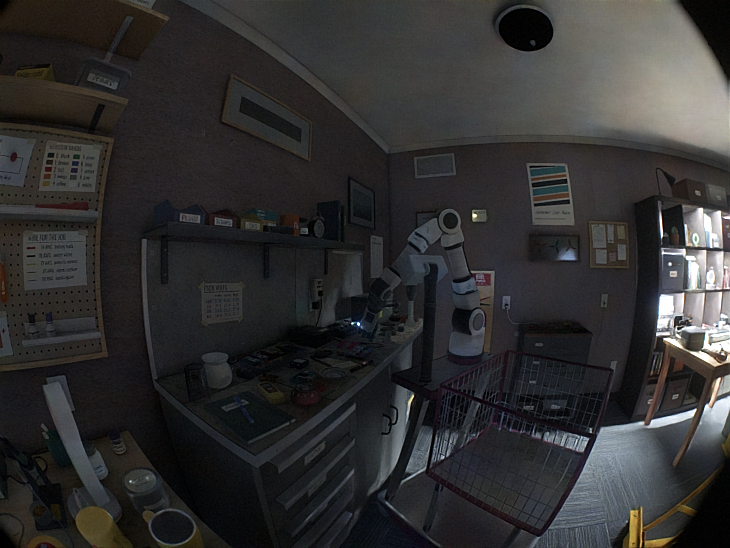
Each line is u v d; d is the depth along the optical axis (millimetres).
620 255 1446
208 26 739
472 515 760
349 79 1427
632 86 664
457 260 1012
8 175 243
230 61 893
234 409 588
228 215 823
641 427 862
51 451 261
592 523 438
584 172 1604
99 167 511
